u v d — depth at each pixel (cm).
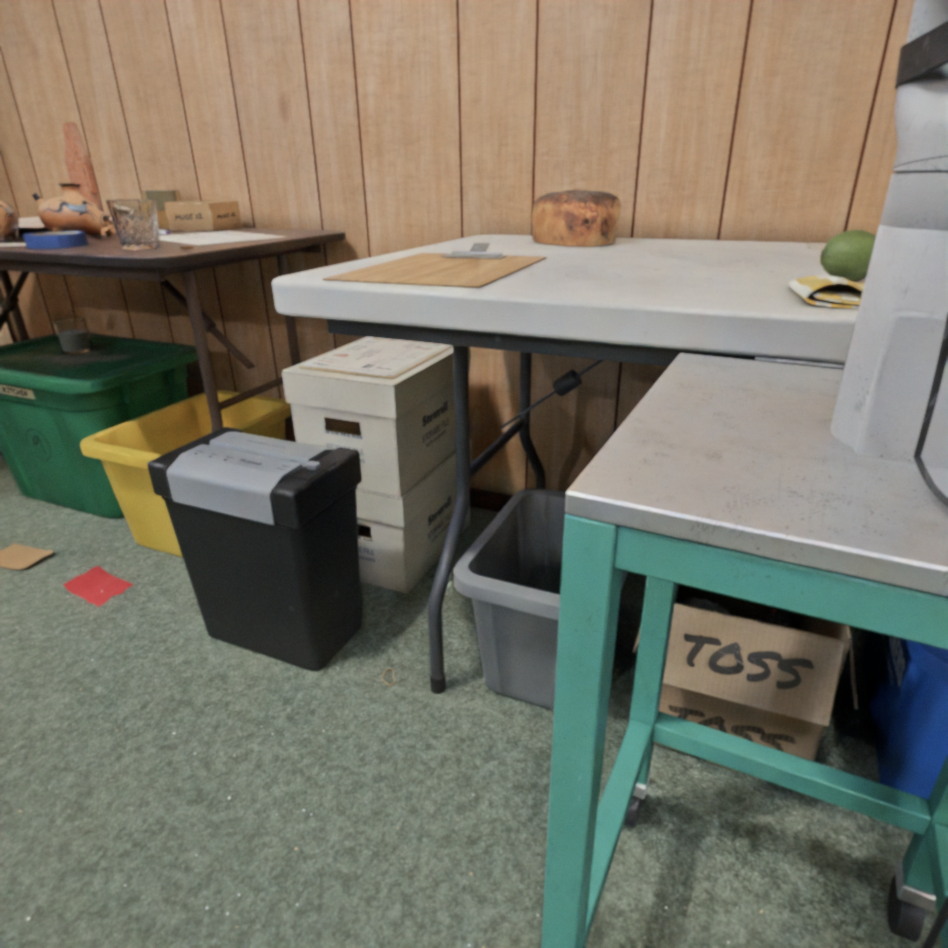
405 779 101.6
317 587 116.3
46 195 203.8
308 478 108.0
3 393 170.7
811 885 85.8
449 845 91.5
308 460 114.0
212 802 98.2
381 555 144.9
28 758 106.0
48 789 100.6
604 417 157.8
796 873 87.3
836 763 103.4
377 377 128.8
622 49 125.6
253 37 155.1
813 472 40.5
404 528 139.6
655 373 148.4
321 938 80.6
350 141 155.7
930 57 36.1
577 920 54.7
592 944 79.6
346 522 120.9
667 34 121.7
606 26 125.1
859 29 110.5
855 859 89.0
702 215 131.5
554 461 168.3
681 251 113.1
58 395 161.2
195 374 209.0
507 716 113.1
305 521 107.7
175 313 201.7
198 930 81.6
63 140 192.0
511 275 89.1
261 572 116.1
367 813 96.2
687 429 47.5
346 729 110.8
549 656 107.5
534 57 132.4
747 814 95.4
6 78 191.3
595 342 76.9
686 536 36.1
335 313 84.3
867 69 112.2
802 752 96.1
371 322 83.1
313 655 121.5
